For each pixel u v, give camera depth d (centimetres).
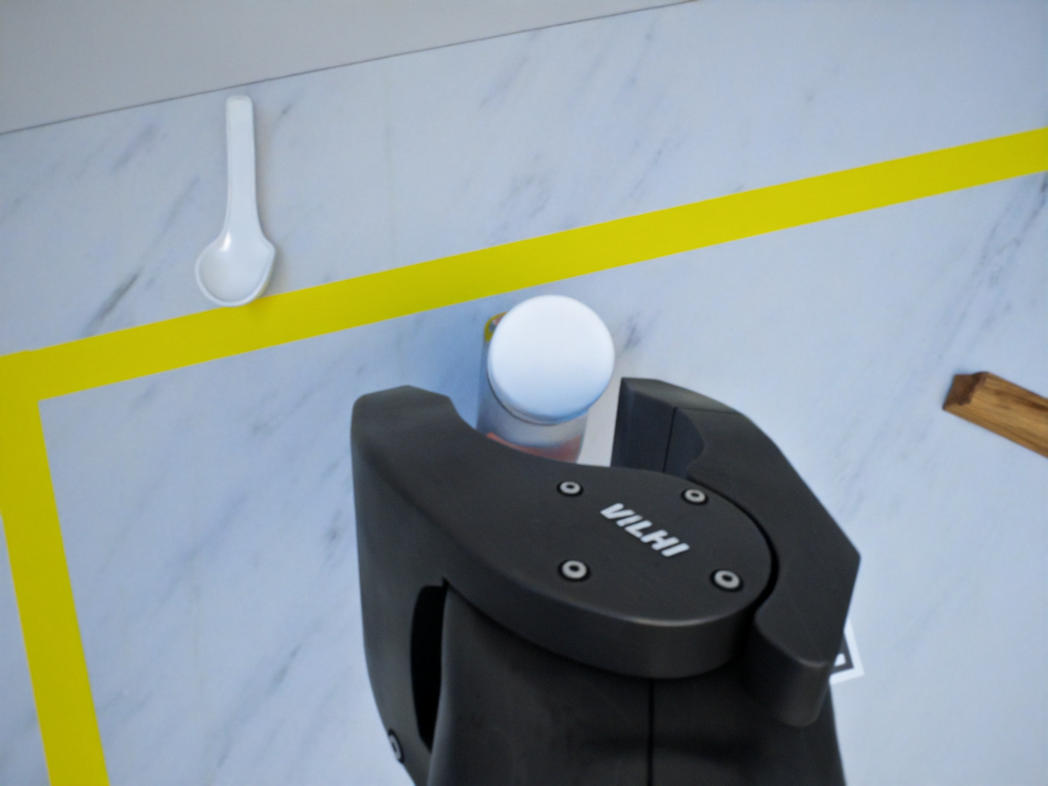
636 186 40.8
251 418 37.3
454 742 8.8
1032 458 40.4
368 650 15.7
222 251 37.8
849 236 41.4
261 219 38.9
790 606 9.0
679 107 41.7
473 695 9.0
